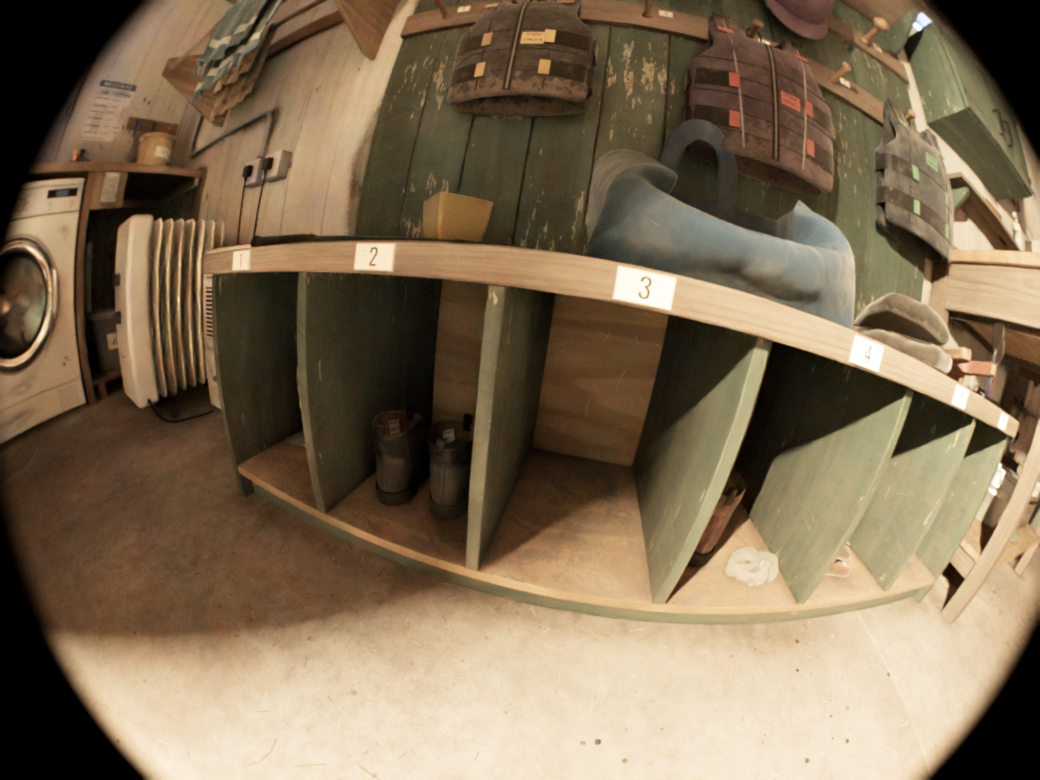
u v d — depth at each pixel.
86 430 0.352
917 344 0.252
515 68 0.439
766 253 0.243
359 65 0.579
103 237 0.519
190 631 0.194
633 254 0.297
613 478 0.689
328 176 0.691
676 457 0.447
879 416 0.285
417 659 0.313
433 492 0.483
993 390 0.434
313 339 0.365
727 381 0.323
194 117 0.672
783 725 0.199
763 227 0.477
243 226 0.777
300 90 0.615
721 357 0.349
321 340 0.381
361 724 0.204
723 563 0.447
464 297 0.710
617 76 0.511
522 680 0.311
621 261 0.304
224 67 0.295
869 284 0.521
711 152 0.506
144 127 0.461
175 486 0.413
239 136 0.684
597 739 0.232
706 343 0.406
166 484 0.402
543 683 0.309
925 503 0.285
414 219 0.676
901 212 0.370
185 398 0.751
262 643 0.246
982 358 0.437
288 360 0.578
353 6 0.374
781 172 0.486
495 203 0.641
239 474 0.466
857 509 0.290
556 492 0.613
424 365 0.710
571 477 0.673
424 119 0.602
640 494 0.604
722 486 0.311
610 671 0.331
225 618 0.247
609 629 0.402
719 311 0.254
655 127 0.537
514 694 0.290
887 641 0.257
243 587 0.309
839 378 0.384
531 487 0.618
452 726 0.234
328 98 0.620
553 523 0.524
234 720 0.128
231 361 0.429
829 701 0.205
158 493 0.369
